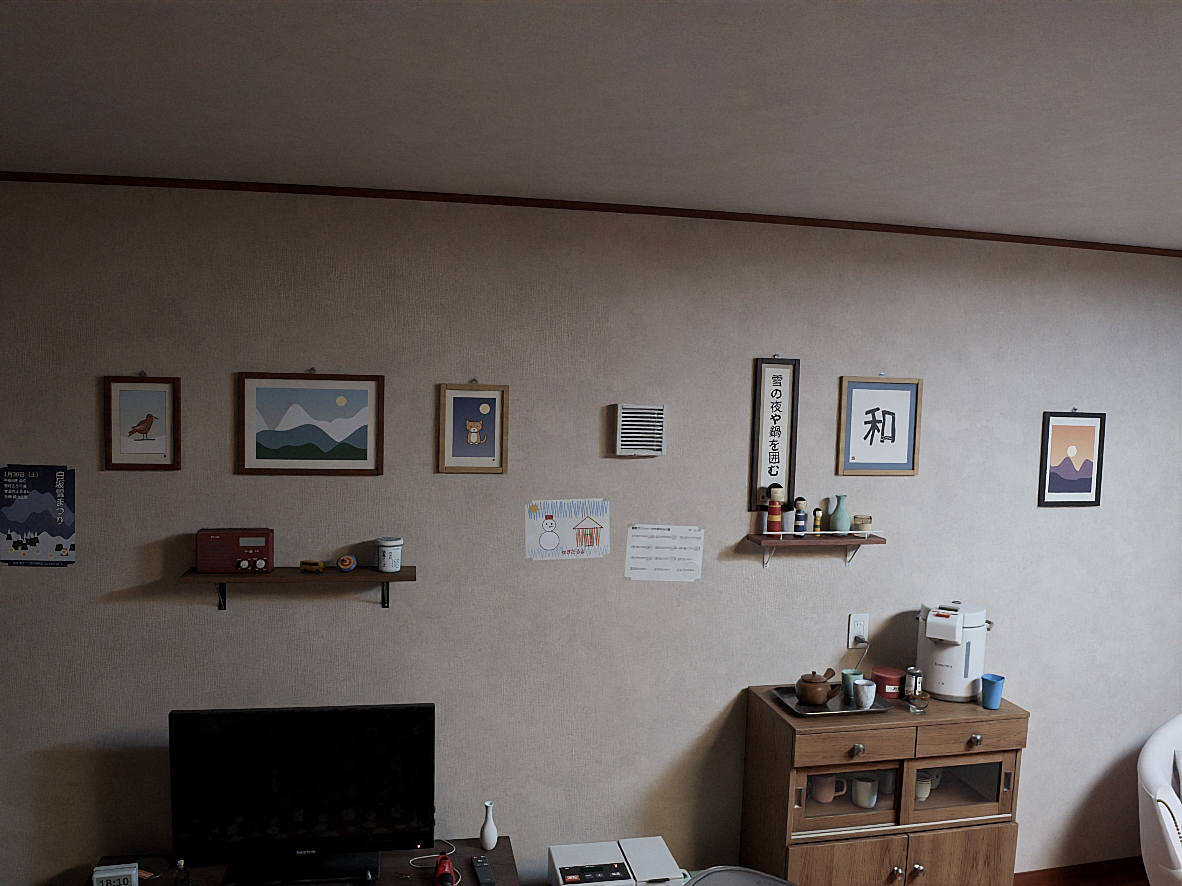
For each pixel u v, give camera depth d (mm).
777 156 2126
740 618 2943
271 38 1442
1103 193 2352
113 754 2586
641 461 2838
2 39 1432
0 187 2417
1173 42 1319
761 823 2808
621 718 2887
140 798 2610
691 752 2944
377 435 2665
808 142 1993
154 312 2523
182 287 2534
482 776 2811
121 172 2428
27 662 2520
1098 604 3221
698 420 2865
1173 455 3241
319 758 2473
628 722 2893
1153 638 3283
